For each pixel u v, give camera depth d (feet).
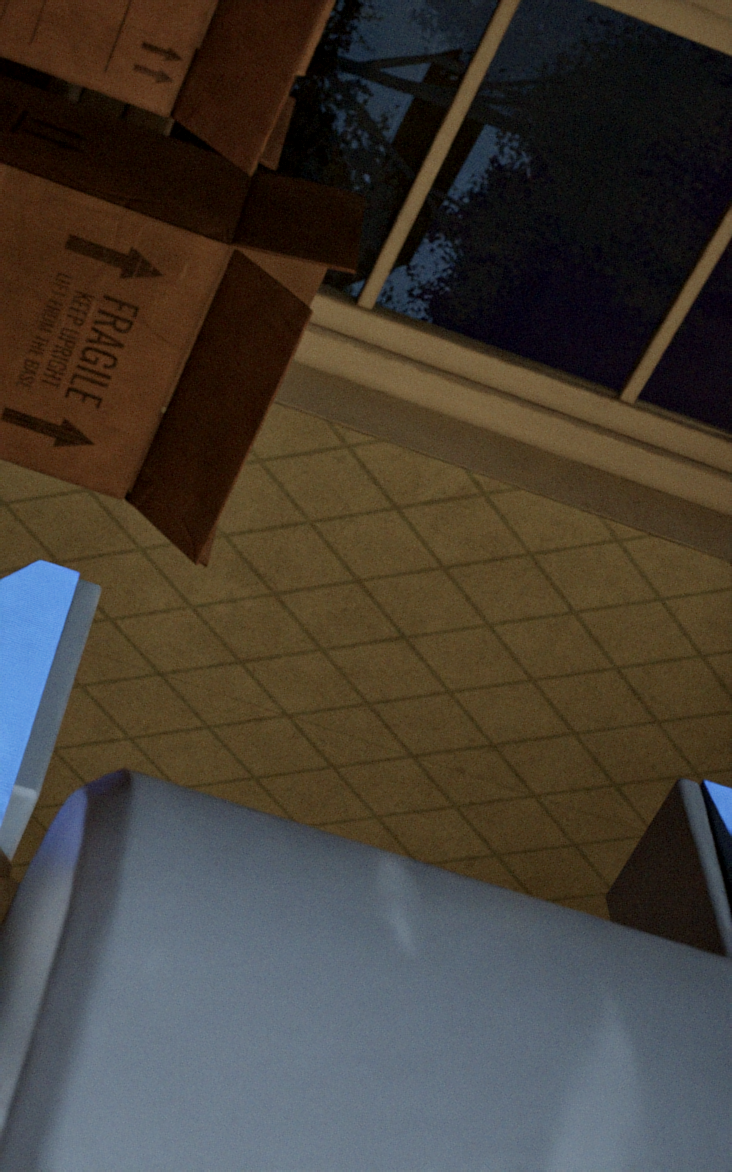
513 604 8.691
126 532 8.589
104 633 8.909
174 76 5.920
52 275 6.284
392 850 9.558
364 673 8.955
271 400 6.186
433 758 9.216
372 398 8.557
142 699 9.113
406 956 0.170
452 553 8.556
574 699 8.972
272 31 5.673
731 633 8.714
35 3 5.815
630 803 9.304
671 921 0.480
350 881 0.180
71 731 9.246
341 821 9.470
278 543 8.577
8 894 0.257
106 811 0.181
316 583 8.686
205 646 8.918
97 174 6.274
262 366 6.190
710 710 8.964
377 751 9.211
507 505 8.400
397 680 8.967
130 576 8.721
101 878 0.166
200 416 6.420
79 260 6.248
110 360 6.442
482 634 8.793
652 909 0.495
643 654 8.806
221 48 5.811
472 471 8.346
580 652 8.819
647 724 9.030
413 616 8.758
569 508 8.391
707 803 0.506
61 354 6.440
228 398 6.317
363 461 8.316
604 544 8.485
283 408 8.192
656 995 0.180
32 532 8.617
